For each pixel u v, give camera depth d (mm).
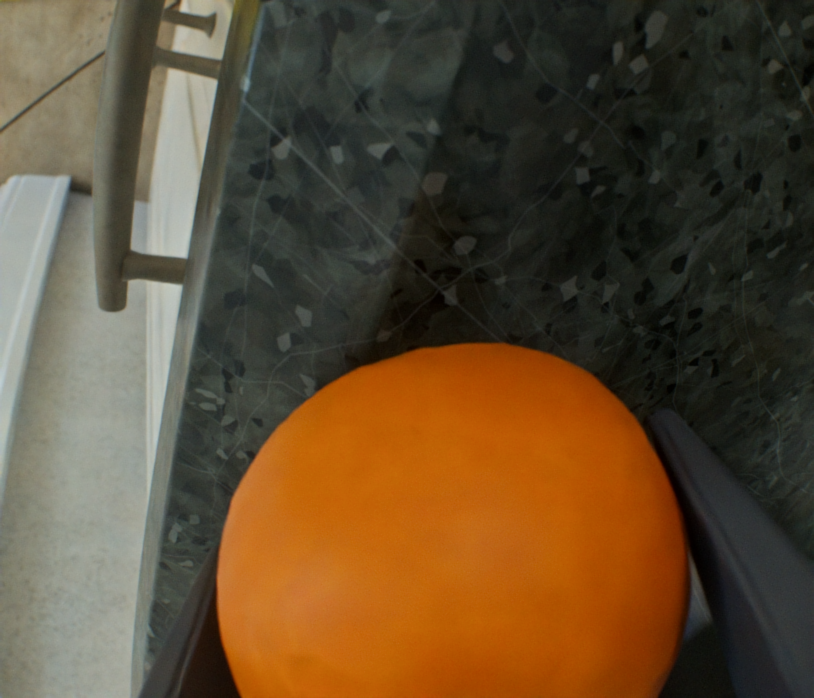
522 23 74
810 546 208
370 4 73
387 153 81
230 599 66
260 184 86
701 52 83
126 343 686
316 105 80
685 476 68
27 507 481
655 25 79
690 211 99
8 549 444
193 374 103
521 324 102
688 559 66
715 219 102
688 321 114
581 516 56
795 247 112
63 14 781
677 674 148
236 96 83
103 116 175
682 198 97
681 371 122
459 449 58
